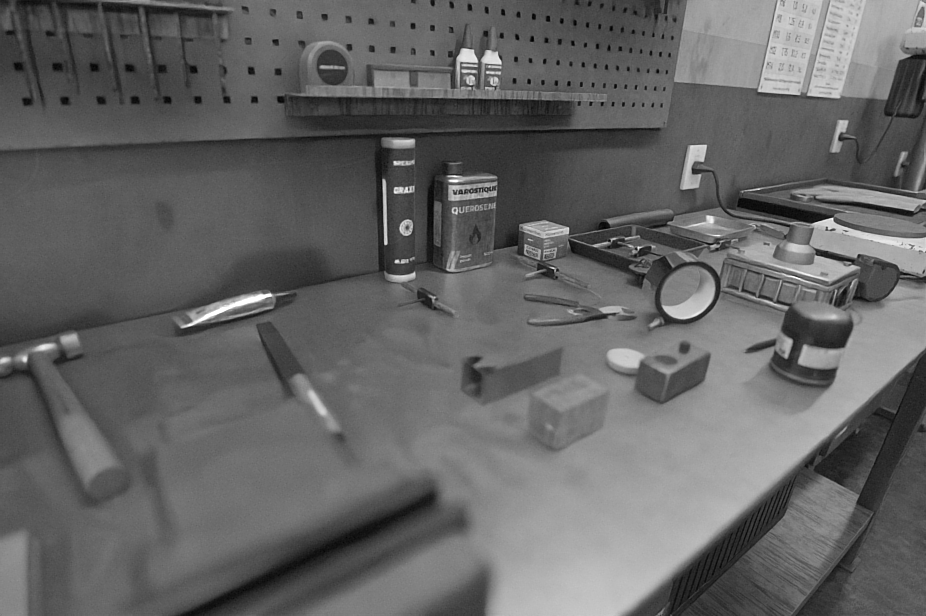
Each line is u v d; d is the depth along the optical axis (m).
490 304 0.836
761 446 0.519
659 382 0.582
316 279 0.914
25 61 0.558
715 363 0.678
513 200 1.125
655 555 0.393
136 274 0.741
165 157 0.713
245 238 0.817
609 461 0.492
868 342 0.752
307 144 0.824
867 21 1.865
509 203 1.122
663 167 1.408
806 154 1.922
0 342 0.670
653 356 0.604
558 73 1.059
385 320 0.767
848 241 1.094
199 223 0.769
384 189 0.856
